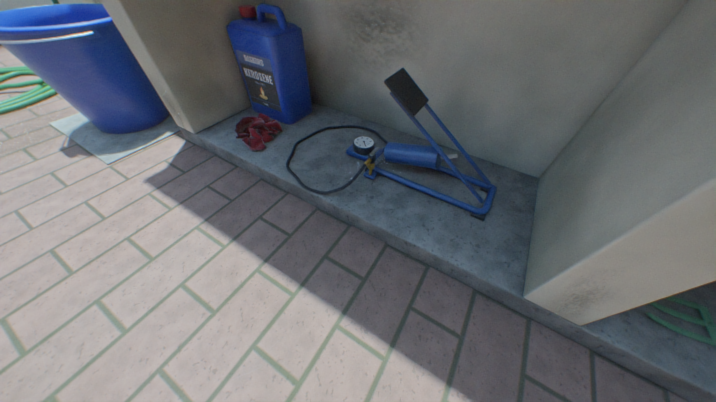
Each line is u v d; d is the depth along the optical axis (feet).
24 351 1.217
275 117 2.470
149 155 2.303
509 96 1.763
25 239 1.647
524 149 1.944
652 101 1.025
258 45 1.963
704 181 0.647
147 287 1.455
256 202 1.946
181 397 1.118
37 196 1.910
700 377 1.103
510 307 1.432
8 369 1.166
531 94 1.686
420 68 1.963
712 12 0.926
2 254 1.567
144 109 2.460
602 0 1.265
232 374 1.183
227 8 2.065
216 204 1.917
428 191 1.788
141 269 1.531
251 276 1.524
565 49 1.454
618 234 0.855
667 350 1.174
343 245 1.701
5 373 1.155
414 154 1.773
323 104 2.777
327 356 1.247
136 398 1.110
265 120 2.355
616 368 1.255
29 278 1.468
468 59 1.748
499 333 1.349
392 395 1.149
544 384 1.199
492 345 1.308
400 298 1.463
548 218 1.467
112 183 2.035
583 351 1.303
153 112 2.551
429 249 1.514
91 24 1.859
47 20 2.210
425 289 1.506
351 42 2.127
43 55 1.844
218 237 1.711
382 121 2.497
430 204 1.775
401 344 1.296
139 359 1.211
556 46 1.466
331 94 2.621
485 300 1.472
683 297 1.358
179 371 1.184
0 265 1.517
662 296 0.898
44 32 1.730
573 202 1.267
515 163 2.055
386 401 1.134
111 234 1.697
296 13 2.224
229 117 2.512
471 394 1.162
